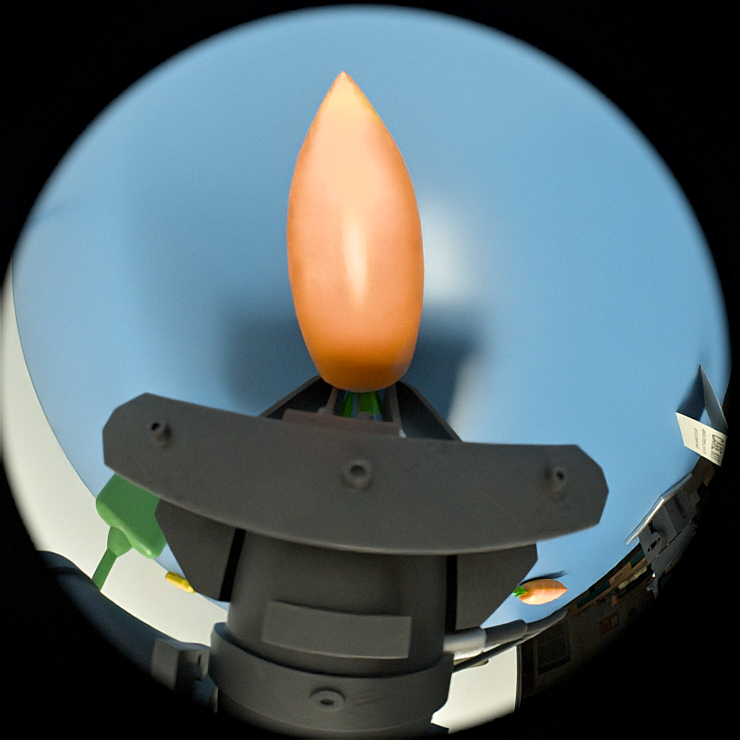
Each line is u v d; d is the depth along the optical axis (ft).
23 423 0.570
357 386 0.283
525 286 0.318
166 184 0.283
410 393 0.341
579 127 0.168
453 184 0.271
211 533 0.183
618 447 0.422
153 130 0.220
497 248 0.302
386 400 0.348
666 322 0.275
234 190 0.295
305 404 0.339
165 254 0.343
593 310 0.311
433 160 0.259
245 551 0.167
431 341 0.371
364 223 0.191
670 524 0.393
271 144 0.261
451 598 0.168
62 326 0.443
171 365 0.441
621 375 0.347
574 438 0.420
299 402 0.326
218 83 0.188
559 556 0.677
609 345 0.329
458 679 1.599
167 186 0.285
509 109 0.193
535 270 0.305
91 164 0.220
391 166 0.180
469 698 1.180
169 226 0.320
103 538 1.060
